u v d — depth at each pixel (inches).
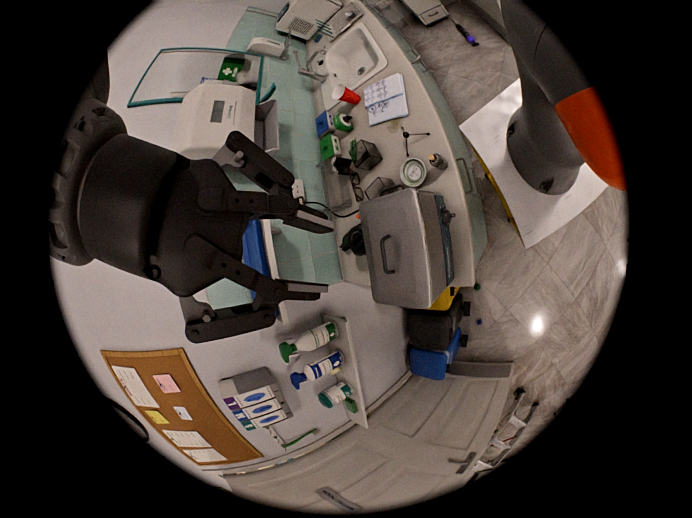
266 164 4.63
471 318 43.55
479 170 40.69
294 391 23.97
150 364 10.21
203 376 15.63
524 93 4.79
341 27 26.95
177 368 13.16
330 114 32.39
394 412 31.69
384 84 22.77
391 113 23.12
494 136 13.01
